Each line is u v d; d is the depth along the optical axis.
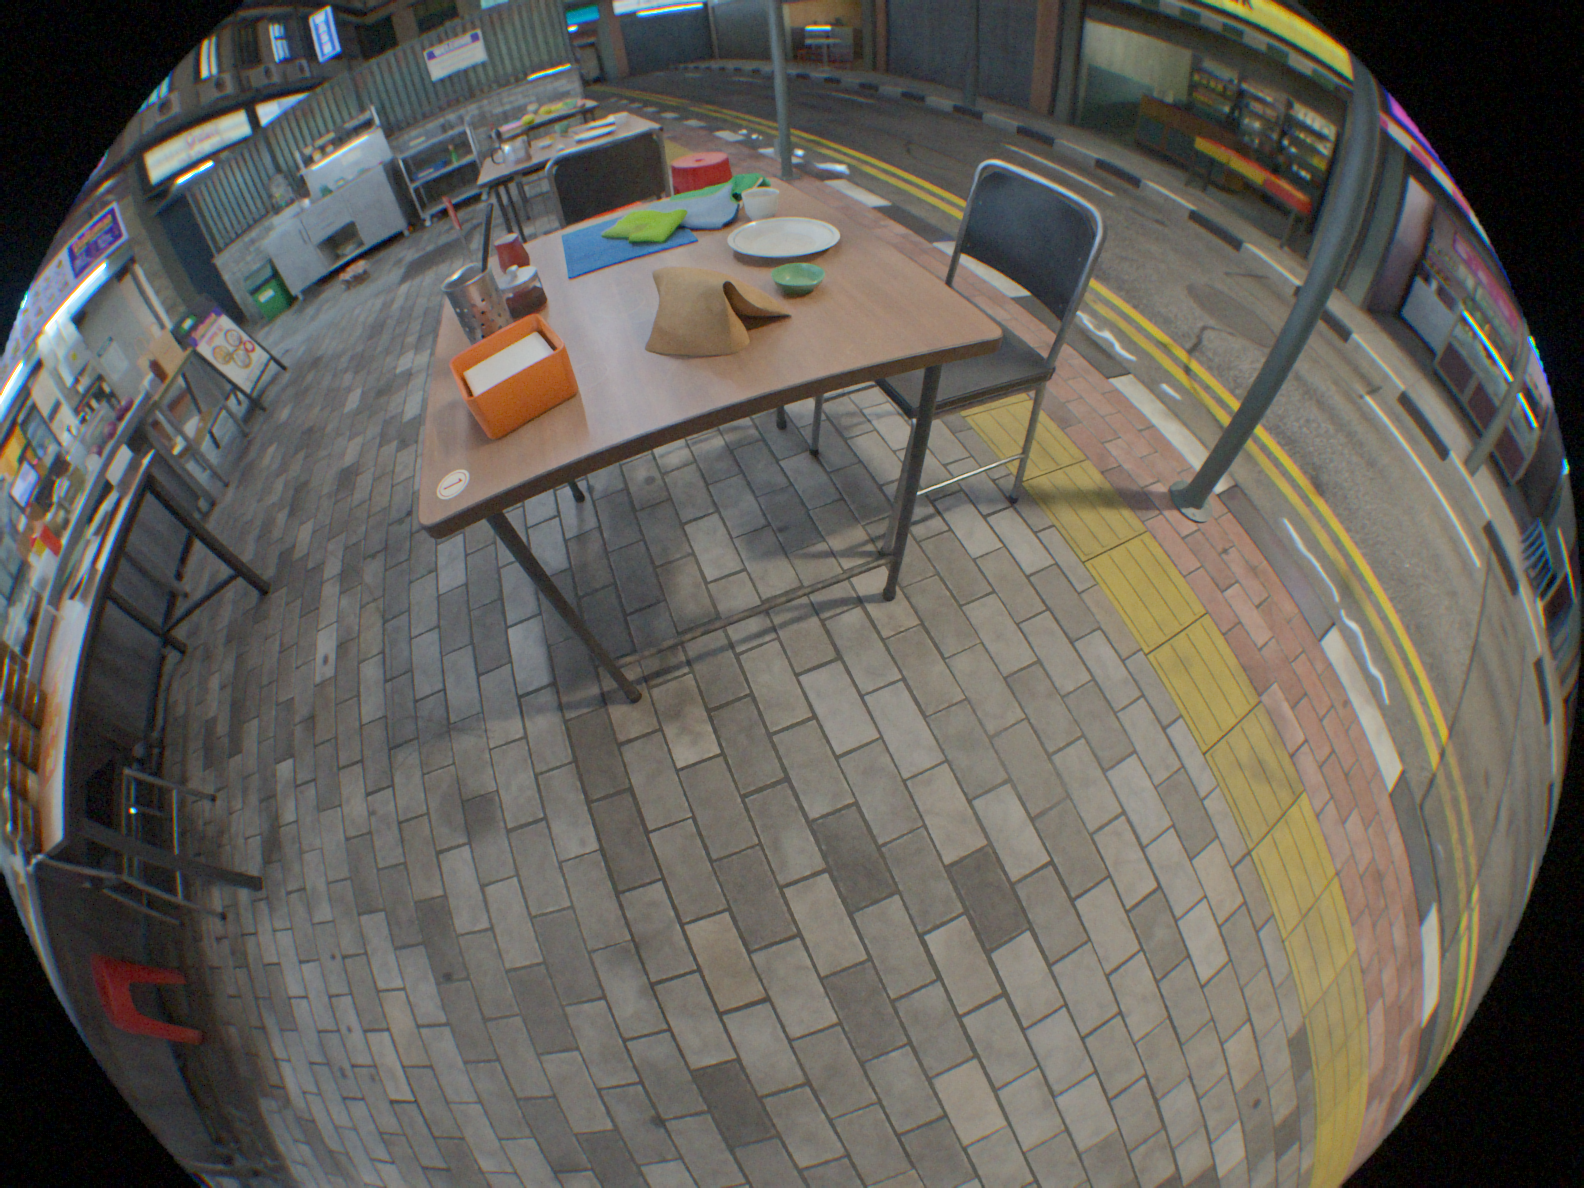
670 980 0.909
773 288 0.677
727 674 1.221
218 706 1.263
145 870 0.782
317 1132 0.581
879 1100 0.754
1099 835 0.971
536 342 0.574
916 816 1.038
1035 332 1.814
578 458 0.534
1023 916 0.914
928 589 1.289
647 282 0.720
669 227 0.786
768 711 1.173
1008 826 1.008
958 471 1.465
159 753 1.171
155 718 1.250
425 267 2.850
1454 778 0.723
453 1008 0.858
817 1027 0.844
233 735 1.205
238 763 1.156
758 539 1.391
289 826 1.062
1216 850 0.901
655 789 1.105
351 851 1.036
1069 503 1.389
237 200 2.261
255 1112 0.536
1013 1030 0.795
